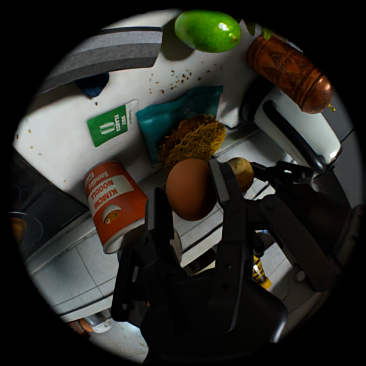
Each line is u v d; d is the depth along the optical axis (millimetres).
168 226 121
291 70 132
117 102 145
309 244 52
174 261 106
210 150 264
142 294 99
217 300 56
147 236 104
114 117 156
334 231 94
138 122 192
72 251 272
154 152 236
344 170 324
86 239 286
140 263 106
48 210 182
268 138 415
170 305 66
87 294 241
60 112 104
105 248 165
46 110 89
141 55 55
